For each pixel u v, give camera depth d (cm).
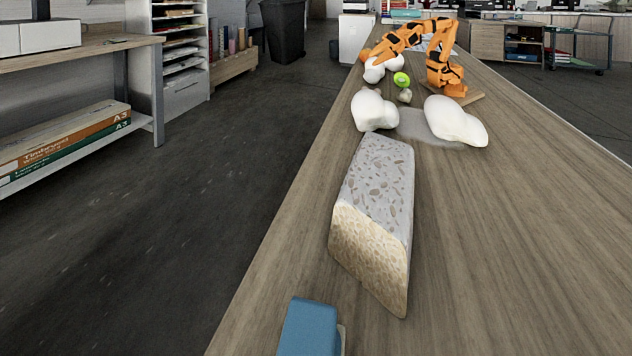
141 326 51.9
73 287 58.9
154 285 59.3
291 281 15.9
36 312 54.3
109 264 64.0
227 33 209.6
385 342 13.1
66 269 62.8
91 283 59.7
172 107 138.2
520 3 552.7
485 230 19.4
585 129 129.2
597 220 20.3
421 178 25.0
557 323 13.9
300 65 250.8
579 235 19.0
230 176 95.4
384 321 14.0
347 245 17.2
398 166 22.5
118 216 78.0
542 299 15.0
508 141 31.4
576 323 13.9
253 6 521.0
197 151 110.9
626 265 16.9
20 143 81.6
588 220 20.3
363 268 16.1
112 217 77.7
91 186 90.4
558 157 28.2
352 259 16.6
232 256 66.0
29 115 98.3
